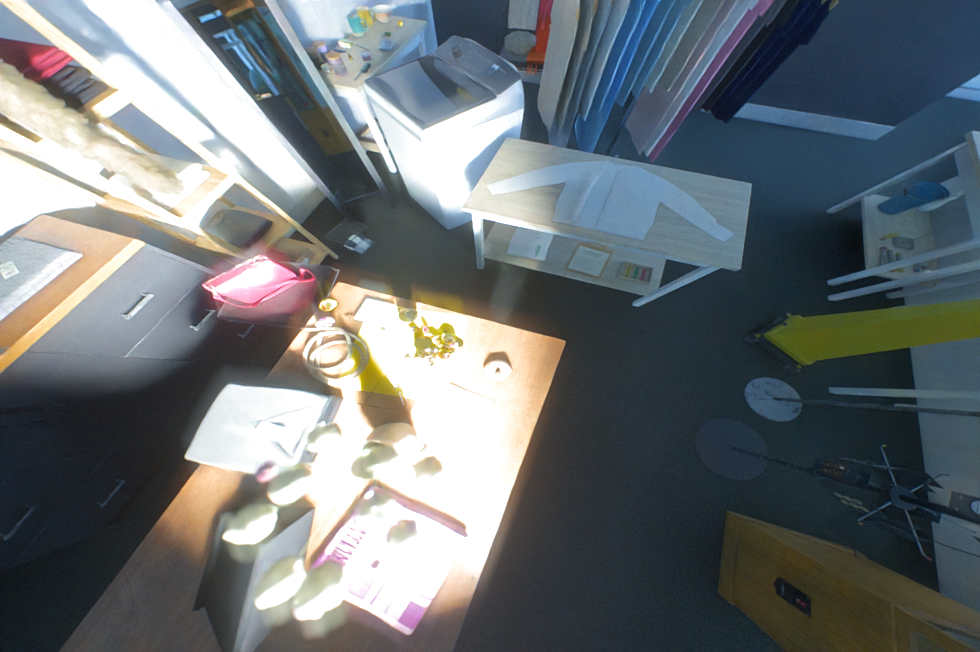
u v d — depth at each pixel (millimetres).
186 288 1222
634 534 1382
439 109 1258
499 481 709
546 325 1801
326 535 666
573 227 1195
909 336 1175
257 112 1329
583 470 1488
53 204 1059
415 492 699
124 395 1176
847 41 1961
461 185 1703
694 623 1258
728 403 1619
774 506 1428
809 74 2179
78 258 959
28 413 943
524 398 786
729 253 1146
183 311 1249
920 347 1707
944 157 1611
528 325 1801
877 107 2259
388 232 2079
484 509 686
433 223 2112
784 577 1104
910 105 2194
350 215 2140
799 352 1573
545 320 1814
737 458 1489
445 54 1380
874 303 1865
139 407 1248
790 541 1214
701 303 1862
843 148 2432
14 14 851
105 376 1091
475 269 1959
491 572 1325
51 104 661
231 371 1676
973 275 1552
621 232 1178
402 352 834
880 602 864
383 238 2058
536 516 1409
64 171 1051
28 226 1011
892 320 1190
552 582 1311
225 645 498
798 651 983
